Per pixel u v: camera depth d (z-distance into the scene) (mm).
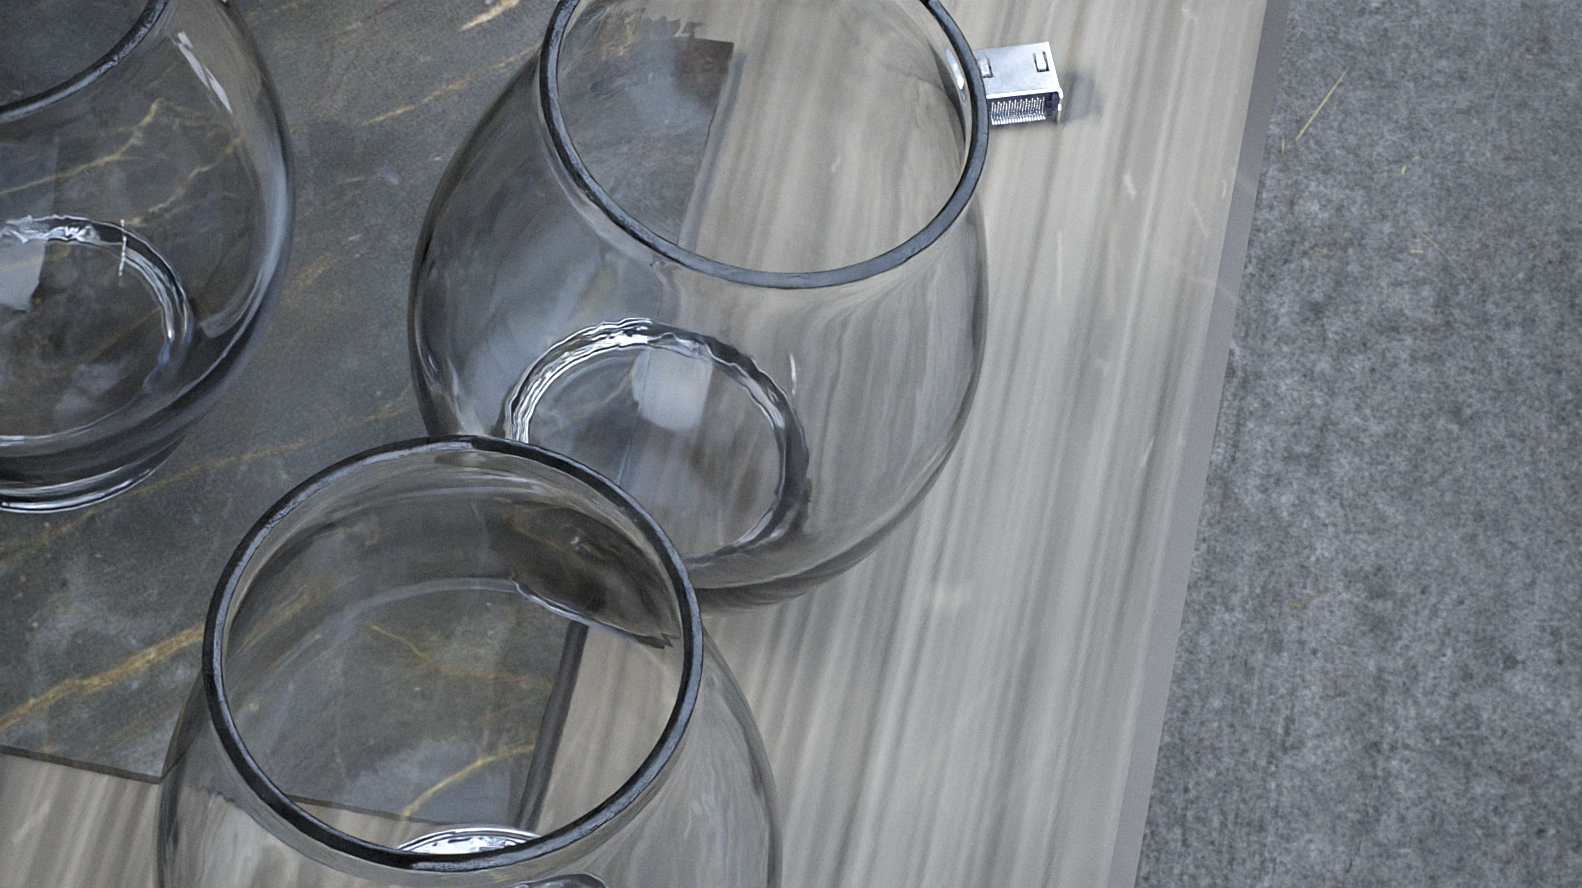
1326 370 1722
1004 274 686
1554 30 1829
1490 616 1659
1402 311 1741
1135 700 642
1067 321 681
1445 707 1635
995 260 688
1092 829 629
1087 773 635
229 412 661
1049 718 640
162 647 637
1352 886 1589
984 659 645
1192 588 1661
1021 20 716
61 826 623
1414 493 1690
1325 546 1674
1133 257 689
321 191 686
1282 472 1693
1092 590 653
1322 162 1783
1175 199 696
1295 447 1701
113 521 649
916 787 632
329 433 660
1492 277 1752
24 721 629
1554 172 1785
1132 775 636
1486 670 1645
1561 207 1774
